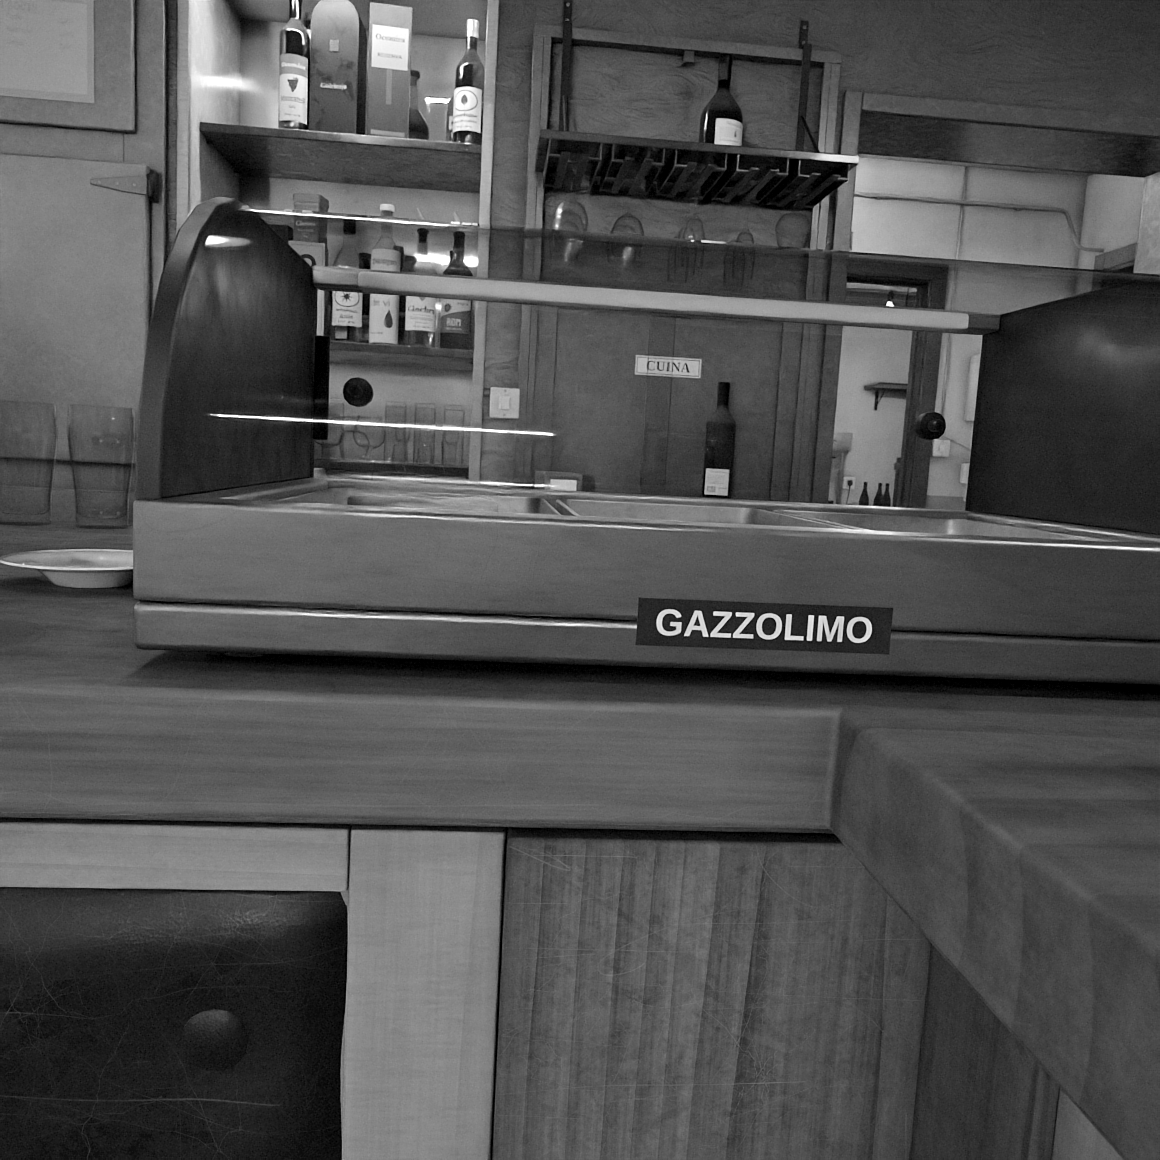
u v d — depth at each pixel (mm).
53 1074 526
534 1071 544
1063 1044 251
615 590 442
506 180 2287
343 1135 549
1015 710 438
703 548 443
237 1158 543
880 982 555
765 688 455
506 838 549
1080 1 2347
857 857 395
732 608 447
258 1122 544
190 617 428
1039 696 470
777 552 446
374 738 406
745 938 545
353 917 533
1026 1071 454
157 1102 539
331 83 2345
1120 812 309
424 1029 544
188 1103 543
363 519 429
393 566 432
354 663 461
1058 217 4059
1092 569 460
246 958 533
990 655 461
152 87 2175
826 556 448
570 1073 546
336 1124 564
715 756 419
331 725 403
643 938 540
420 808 411
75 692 394
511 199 2293
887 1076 563
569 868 531
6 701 391
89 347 2208
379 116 2354
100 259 2186
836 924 549
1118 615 464
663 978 544
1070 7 2346
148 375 425
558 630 442
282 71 2324
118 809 400
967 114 2343
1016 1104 461
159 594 425
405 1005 542
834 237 2353
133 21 2141
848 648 454
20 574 682
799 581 449
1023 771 347
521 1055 542
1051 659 464
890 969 555
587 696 422
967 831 306
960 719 417
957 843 312
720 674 480
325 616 433
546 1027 542
